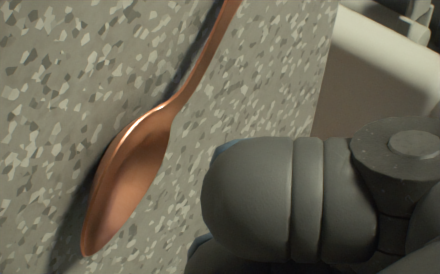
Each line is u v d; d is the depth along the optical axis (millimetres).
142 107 234
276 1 263
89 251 230
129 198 239
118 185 237
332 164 150
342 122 453
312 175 149
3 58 184
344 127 453
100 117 221
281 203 148
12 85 190
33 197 215
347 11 442
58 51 197
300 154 151
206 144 271
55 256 234
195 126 261
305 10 281
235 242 152
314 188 148
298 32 284
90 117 218
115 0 204
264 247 151
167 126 237
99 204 233
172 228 280
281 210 148
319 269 168
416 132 154
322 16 293
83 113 215
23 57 188
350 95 442
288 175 150
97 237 233
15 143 200
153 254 278
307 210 148
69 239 236
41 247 227
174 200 272
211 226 154
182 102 233
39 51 191
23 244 220
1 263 217
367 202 147
